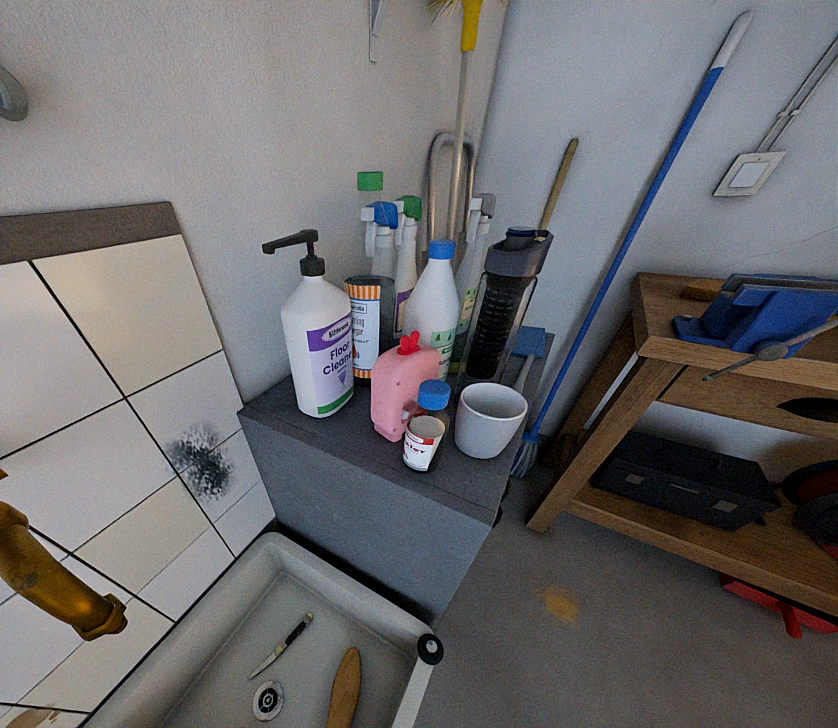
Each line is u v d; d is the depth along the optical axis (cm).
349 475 45.3
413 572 54.0
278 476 59.6
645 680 91.8
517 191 107.2
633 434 112.2
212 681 65.2
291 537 79.8
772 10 70.8
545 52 87.7
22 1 22.9
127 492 41.0
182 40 30.6
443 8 62.9
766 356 51.7
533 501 139.0
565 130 93.8
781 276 56.0
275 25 37.3
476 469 42.1
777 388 66.8
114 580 44.1
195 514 52.7
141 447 40.4
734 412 72.7
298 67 41.3
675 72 79.8
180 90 31.7
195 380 43.7
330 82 46.3
